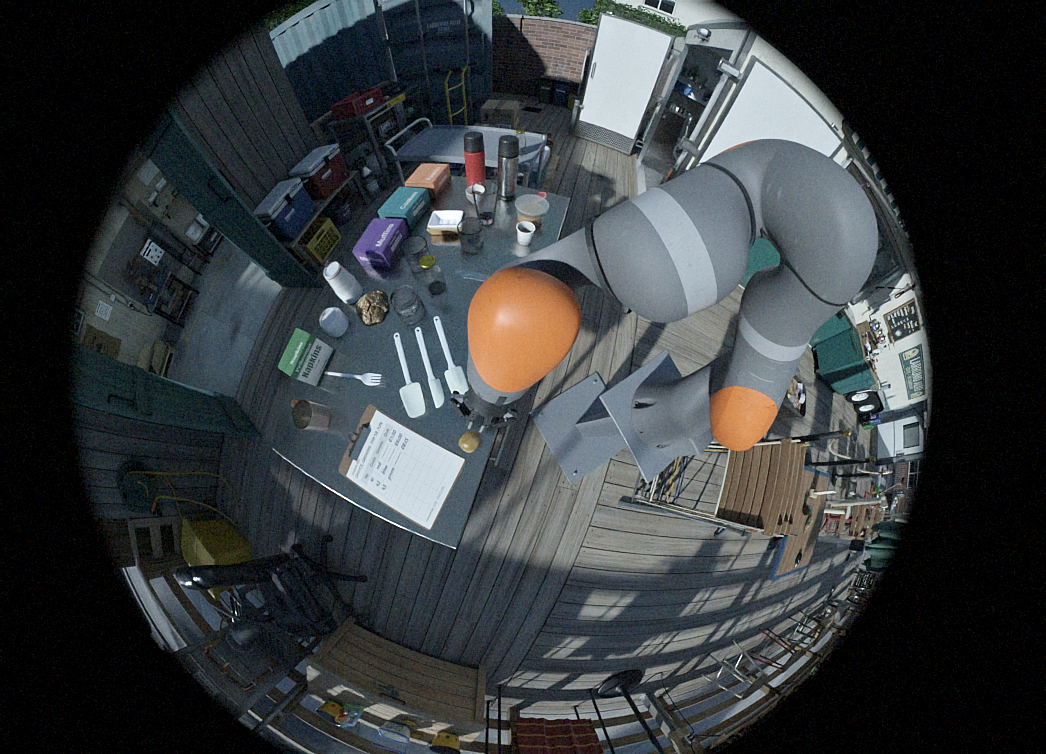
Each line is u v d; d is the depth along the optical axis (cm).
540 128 242.3
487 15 61.8
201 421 88.1
